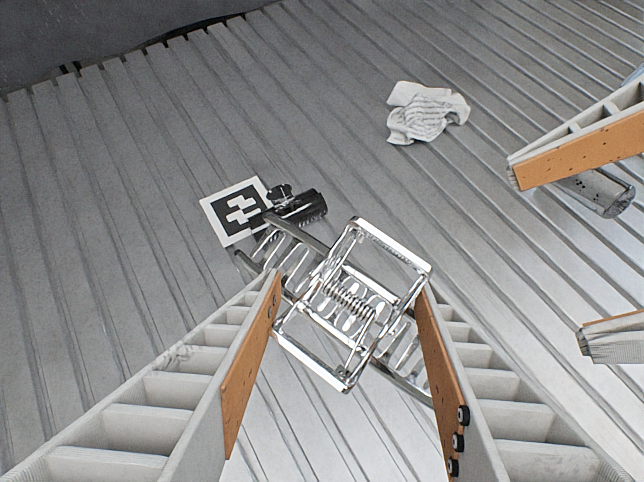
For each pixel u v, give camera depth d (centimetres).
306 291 12.9
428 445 34.3
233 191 49.4
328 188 49.4
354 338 15.1
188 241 47.2
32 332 41.7
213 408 7.9
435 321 11.2
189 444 6.8
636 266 43.2
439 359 10.0
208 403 7.6
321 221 48.3
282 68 62.0
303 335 39.7
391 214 47.9
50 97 59.6
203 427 7.4
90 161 52.6
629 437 35.4
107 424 7.5
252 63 62.8
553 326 39.6
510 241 44.8
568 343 38.7
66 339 40.1
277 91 59.2
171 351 9.2
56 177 52.0
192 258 44.6
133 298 42.3
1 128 56.4
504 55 62.5
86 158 54.6
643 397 36.6
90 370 38.3
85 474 6.5
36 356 40.4
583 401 35.9
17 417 36.3
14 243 46.2
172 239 46.0
